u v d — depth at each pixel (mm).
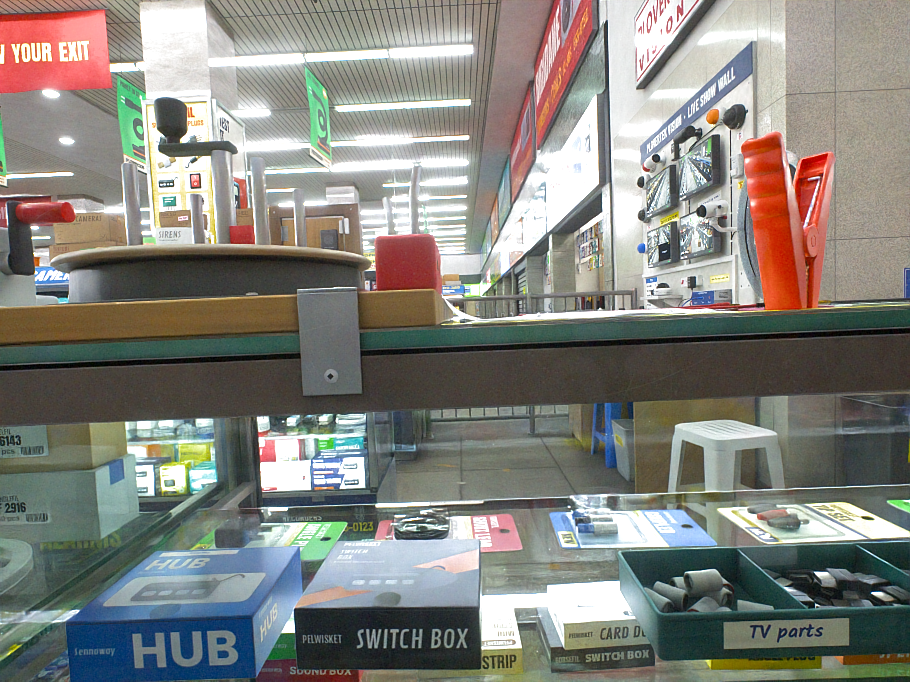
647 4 3388
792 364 240
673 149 3107
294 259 356
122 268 315
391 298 244
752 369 240
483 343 243
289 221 2076
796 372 240
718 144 2559
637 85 3634
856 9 2092
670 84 3226
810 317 241
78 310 246
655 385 241
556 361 241
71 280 344
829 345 239
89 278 325
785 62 2110
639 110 3781
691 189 2804
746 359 240
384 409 244
